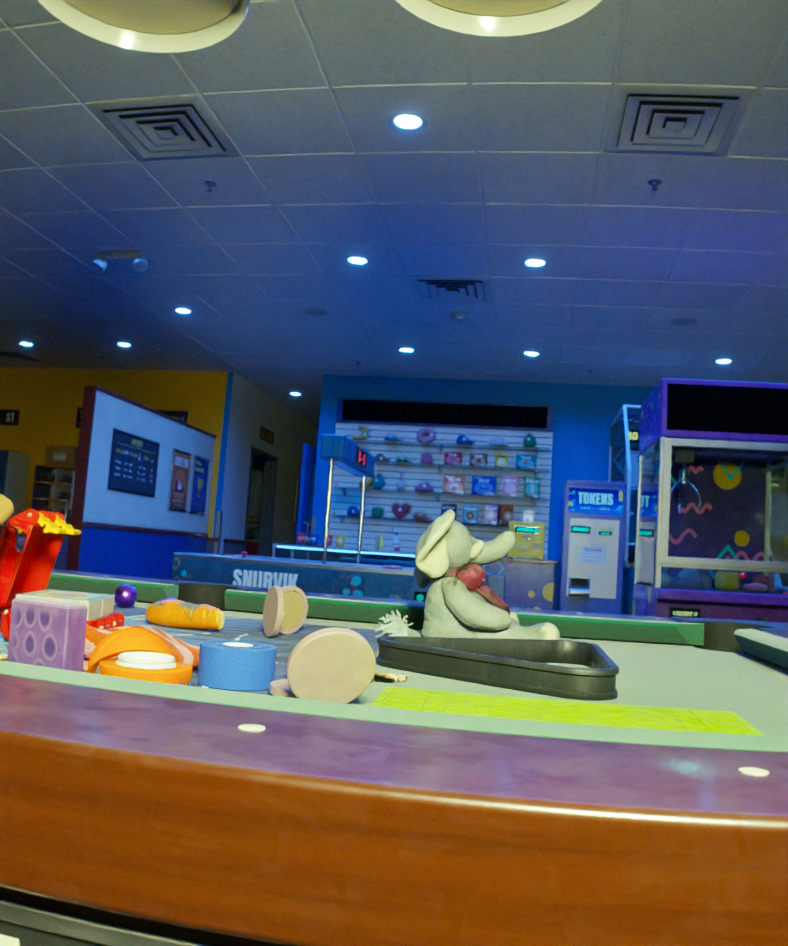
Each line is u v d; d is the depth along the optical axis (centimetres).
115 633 64.1
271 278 607.9
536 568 660.2
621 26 286.9
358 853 31.6
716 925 29.1
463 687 84.8
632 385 881.3
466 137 380.1
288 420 1186.3
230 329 762.6
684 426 433.6
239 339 799.1
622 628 143.3
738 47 289.6
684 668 110.6
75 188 459.3
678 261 514.6
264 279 611.1
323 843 31.8
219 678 72.6
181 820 32.8
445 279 583.3
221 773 32.9
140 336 810.8
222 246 546.0
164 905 32.5
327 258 558.3
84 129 388.1
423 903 31.0
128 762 33.5
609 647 135.3
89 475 670.4
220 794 32.7
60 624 64.8
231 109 365.9
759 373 784.5
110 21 130.0
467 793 31.7
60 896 33.3
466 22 125.1
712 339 682.9
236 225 507.4
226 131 388.3
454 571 122.5
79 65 330.6
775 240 465.6
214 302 678.2
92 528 677.9
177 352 870.2
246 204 474.1
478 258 539.4
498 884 30.6
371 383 927.3
